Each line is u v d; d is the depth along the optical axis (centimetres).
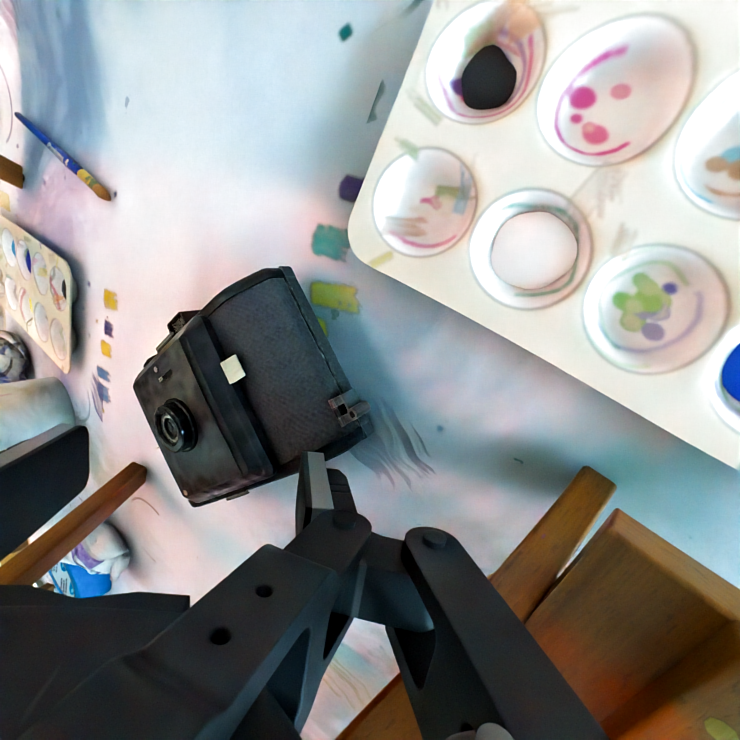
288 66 16.4
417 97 12.7
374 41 14.2
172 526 30.6
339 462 19.6
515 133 11.4
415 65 12.4
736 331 9.5
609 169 10.3
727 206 9.5
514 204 12.2
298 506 10.4
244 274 20.3
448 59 12.3
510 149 11.6
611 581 7.7
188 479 17.3
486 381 15.0
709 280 9.8
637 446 12.5
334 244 17.2
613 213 10.5
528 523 15.2
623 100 10.5
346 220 16.6
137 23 21.0
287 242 18.5
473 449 15.8
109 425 32.9
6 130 33.3
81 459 10.2
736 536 11.4
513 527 15.5
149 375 17.2
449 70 12.5
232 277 20.8
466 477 16.2
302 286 18.5
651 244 10.2
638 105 10.3
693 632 6.7
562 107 11.2
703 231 9.5
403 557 7.1
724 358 10.2
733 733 5.7
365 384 17.9
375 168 14.0
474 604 5.5
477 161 12.2
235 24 17.4
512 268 12.8
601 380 11.6
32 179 32.4
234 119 18.7
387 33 13.9
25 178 33.2
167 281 24.0
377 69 14.4
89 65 24.4
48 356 38.1
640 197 10.0
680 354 10.5
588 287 11.3
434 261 13.7
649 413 11.0
